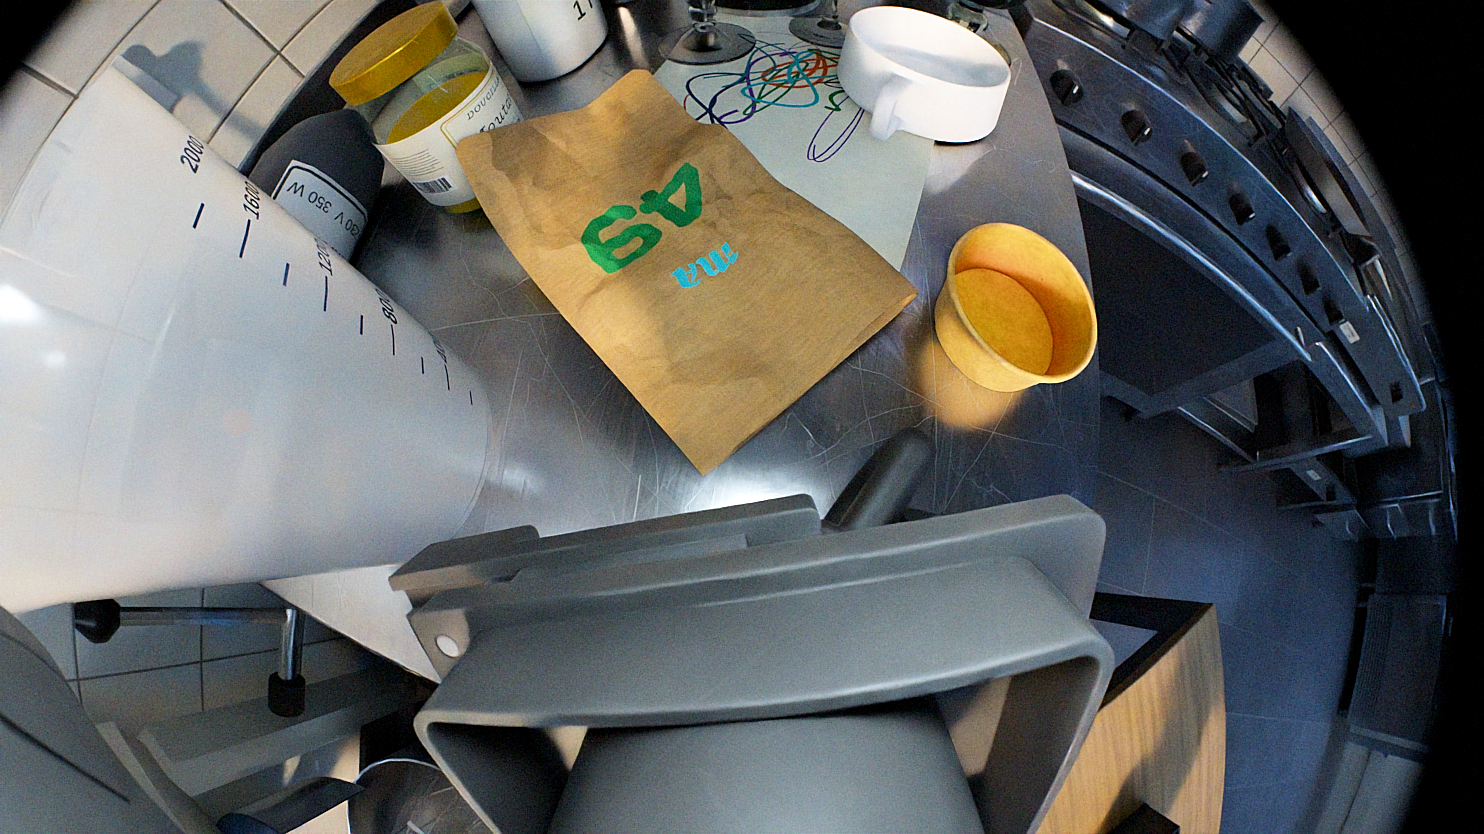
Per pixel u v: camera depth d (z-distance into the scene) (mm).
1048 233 161
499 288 208
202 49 101
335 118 163
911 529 53
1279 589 688
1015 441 163
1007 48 164
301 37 180
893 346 175
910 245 175
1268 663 681
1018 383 148
